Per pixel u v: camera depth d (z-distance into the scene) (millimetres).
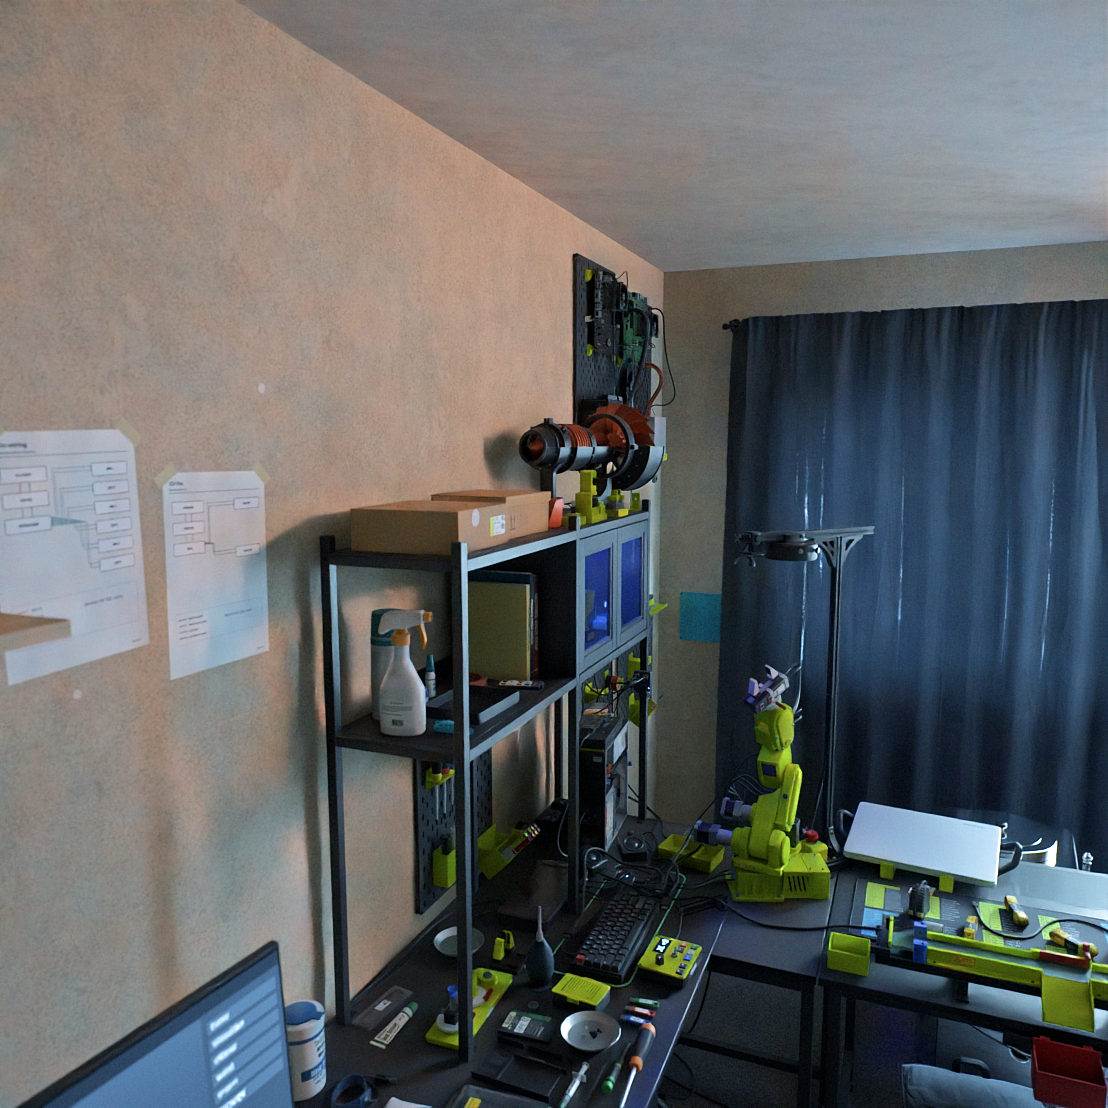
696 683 3695
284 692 1523
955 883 2200
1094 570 3006
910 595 3218
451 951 1890
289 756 1544
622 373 3062
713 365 3517
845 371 3189
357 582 1707
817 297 3342
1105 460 2953
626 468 2449
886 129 1904
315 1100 1481
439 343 1951
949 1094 1935
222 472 1363
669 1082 2569
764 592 3430
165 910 1299
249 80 1378
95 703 1171
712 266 3431
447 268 1967
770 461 3359
